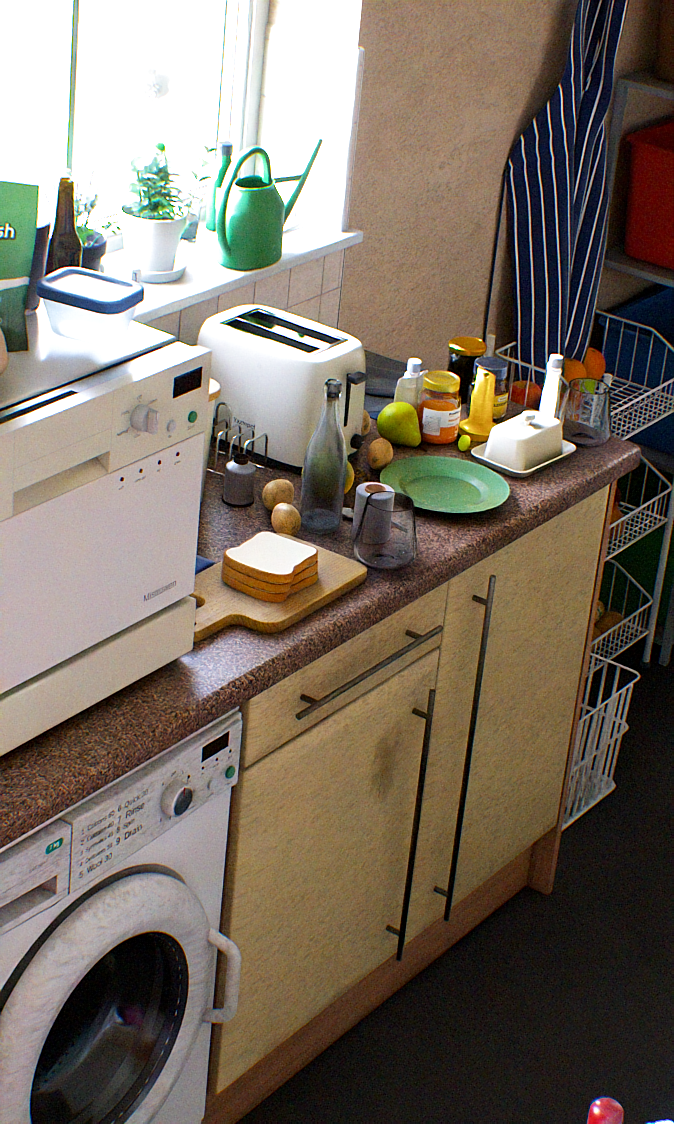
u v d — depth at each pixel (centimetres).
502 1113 373.7
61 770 283.0
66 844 289.4
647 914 427.2
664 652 511.8
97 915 296.2
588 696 463.5
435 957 408.1
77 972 293.6
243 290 390.0
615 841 448.1
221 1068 345.4
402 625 345.4
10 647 277.2
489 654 373.6
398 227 426.0
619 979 408.6
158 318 372.7
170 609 303.3
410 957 399.4
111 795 295.2
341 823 350.2
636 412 501.6
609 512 395.3
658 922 425.3
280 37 403.2
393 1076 379.3
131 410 281.6
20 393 273.4
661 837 450.9
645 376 487.2
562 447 381.0
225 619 318.5
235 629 319.0
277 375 360.8
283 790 331.9
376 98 405.7
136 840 302.7
